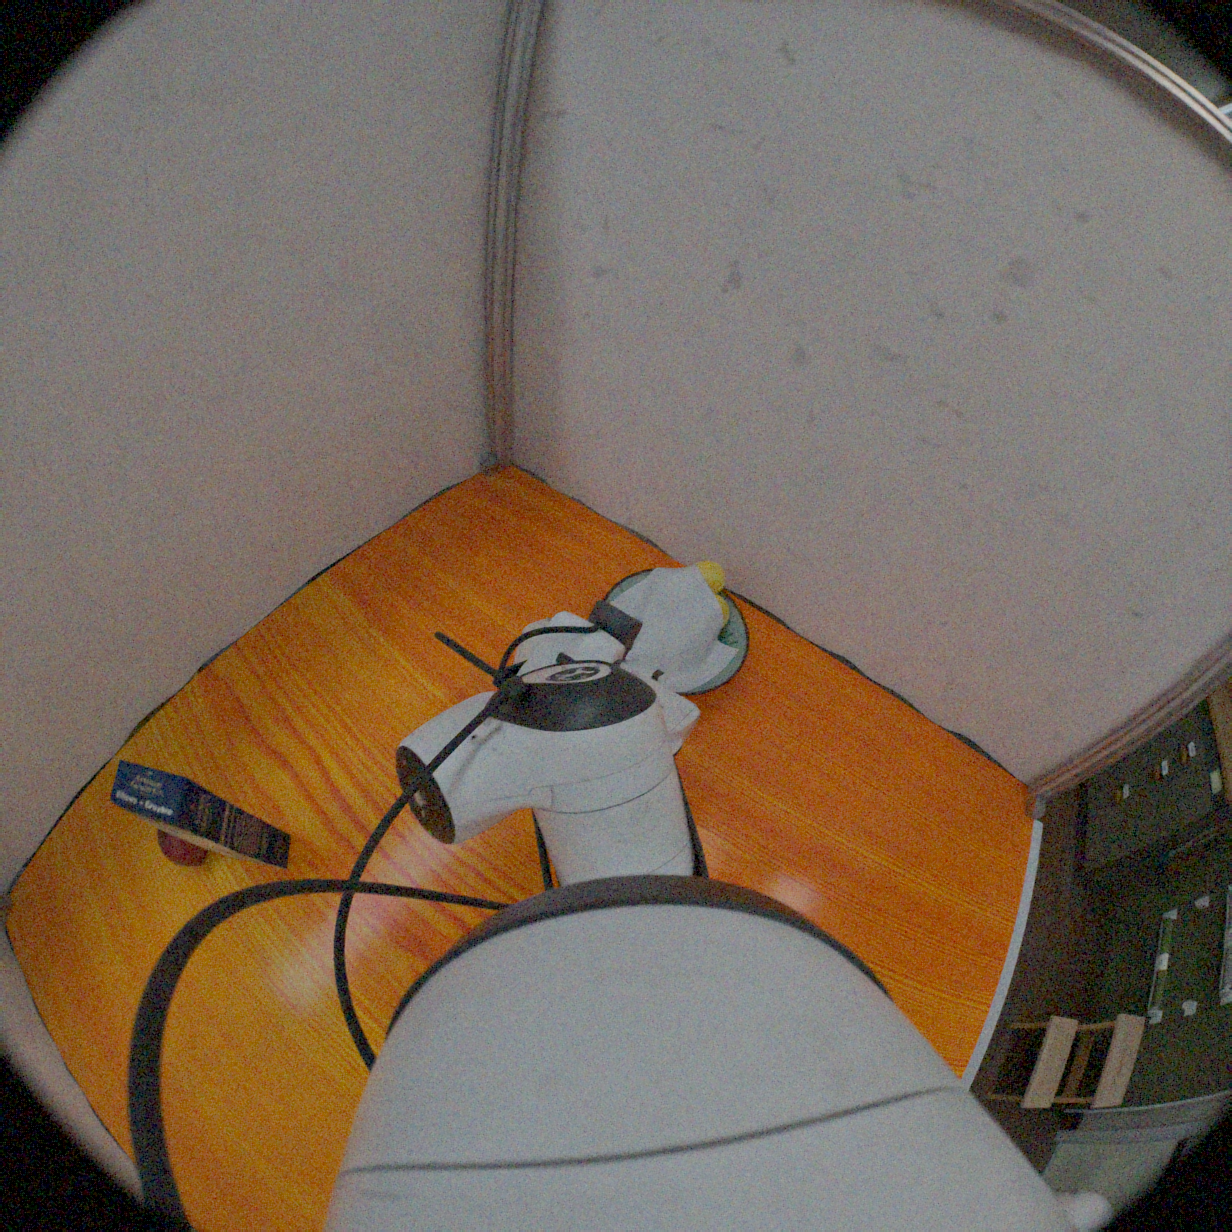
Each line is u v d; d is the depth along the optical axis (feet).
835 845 1.684
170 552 1.301
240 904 0.238
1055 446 1.145
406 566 2.283
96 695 1.099
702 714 2.017
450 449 2.563
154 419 0.997
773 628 2.400
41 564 0.722
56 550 0.771
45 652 0.801
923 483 1.559
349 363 1.673
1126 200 0.485
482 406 2.565
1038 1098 1.489
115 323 0.668
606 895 0.243
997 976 1.249
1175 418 0.756
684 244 1.522
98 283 0.524
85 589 0.943
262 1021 0.827
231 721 1.548
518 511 2.676
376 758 1.633
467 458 2.704
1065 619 1.415
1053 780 1.750
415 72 0.901
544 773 0.775
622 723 0.791
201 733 1.465
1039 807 1.756
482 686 1.934
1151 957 1.978
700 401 1.946
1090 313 0.821
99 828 0.973
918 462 1.522
